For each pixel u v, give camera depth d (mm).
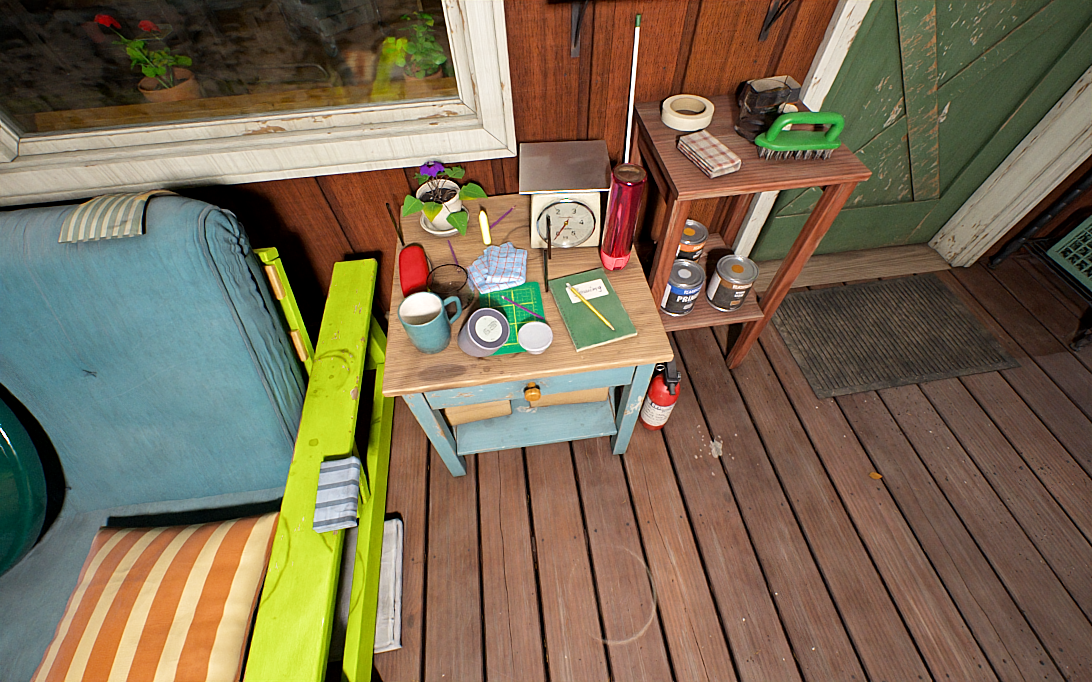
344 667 866
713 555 1124
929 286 1632
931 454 1263
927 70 1174
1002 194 1482
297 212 1142
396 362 826
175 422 758
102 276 633
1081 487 1199
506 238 1023
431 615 1063
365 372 1480
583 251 991
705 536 1151
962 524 1163
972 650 996
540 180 862
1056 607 1039
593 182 853
